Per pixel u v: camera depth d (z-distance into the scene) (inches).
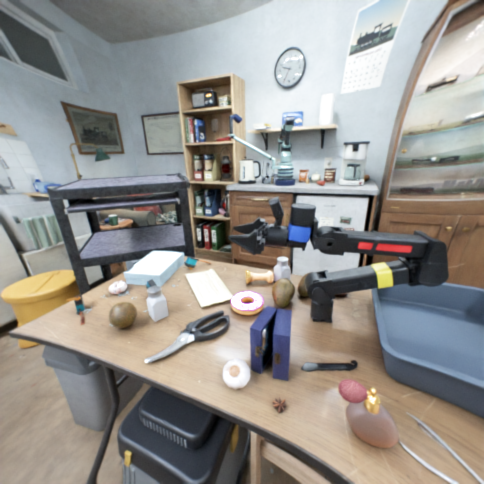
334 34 83.26
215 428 31.27
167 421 30.36
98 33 110.30
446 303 29.75
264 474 40.53
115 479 41.99
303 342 25.45
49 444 47.74
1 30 95.50
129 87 119.51
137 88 117.95
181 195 55.61
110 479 42.13
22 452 48.01
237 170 101.35
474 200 72.06
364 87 83.68
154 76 112.45
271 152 102.85
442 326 27.32
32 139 92.97
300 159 99.22
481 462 17.90
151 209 120.43
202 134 105.29
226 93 101.35
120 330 28.03
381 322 23.27
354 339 25.66
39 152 94.51
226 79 93.03
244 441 39.12
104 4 93.86
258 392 20.40
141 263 40.16
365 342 25.24
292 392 20.32
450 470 17.18
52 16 100.77
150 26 99.97
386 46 79.72
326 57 85.37
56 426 49.79
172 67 107.72
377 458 16.81
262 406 19.30
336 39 83.35
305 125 94.37
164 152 123.13
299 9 85.17
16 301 62.67
